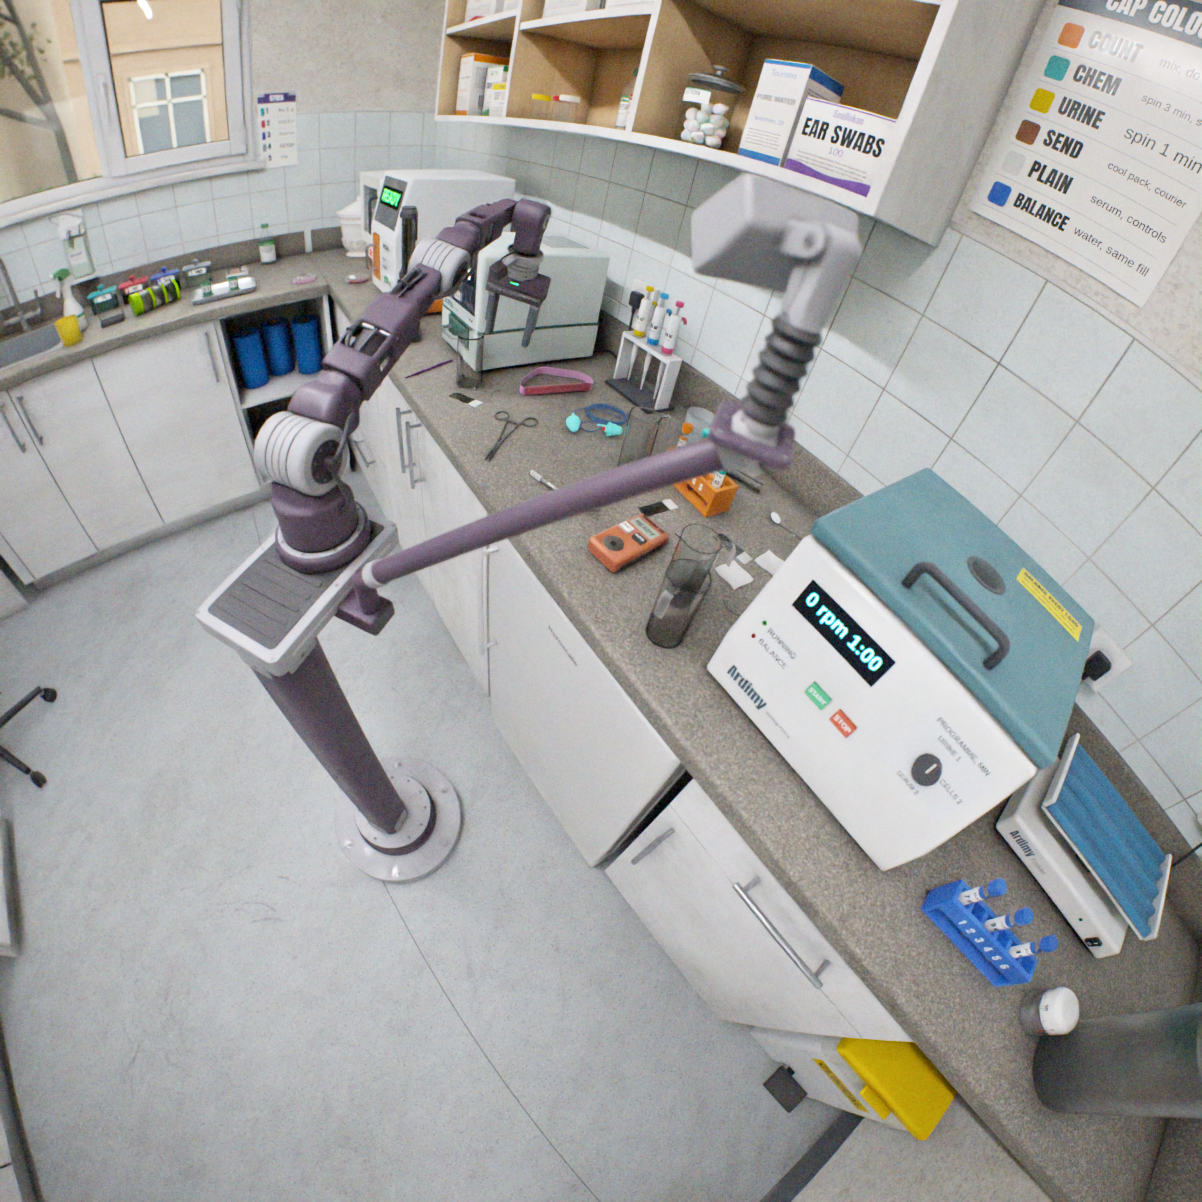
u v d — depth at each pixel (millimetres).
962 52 316
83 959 737
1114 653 581
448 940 1098
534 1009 1031
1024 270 515
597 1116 878
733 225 241
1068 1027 360
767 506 975
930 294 647
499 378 1102
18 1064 493
